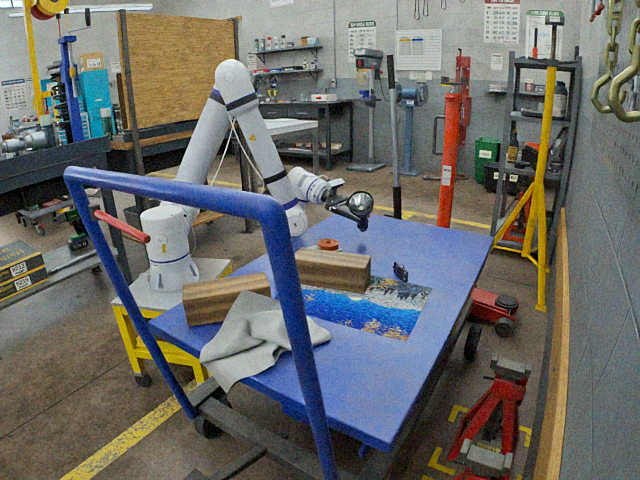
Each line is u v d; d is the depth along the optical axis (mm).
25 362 1547
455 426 1249
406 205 3594
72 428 1224
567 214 1889
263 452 957
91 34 5956
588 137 1405
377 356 874
